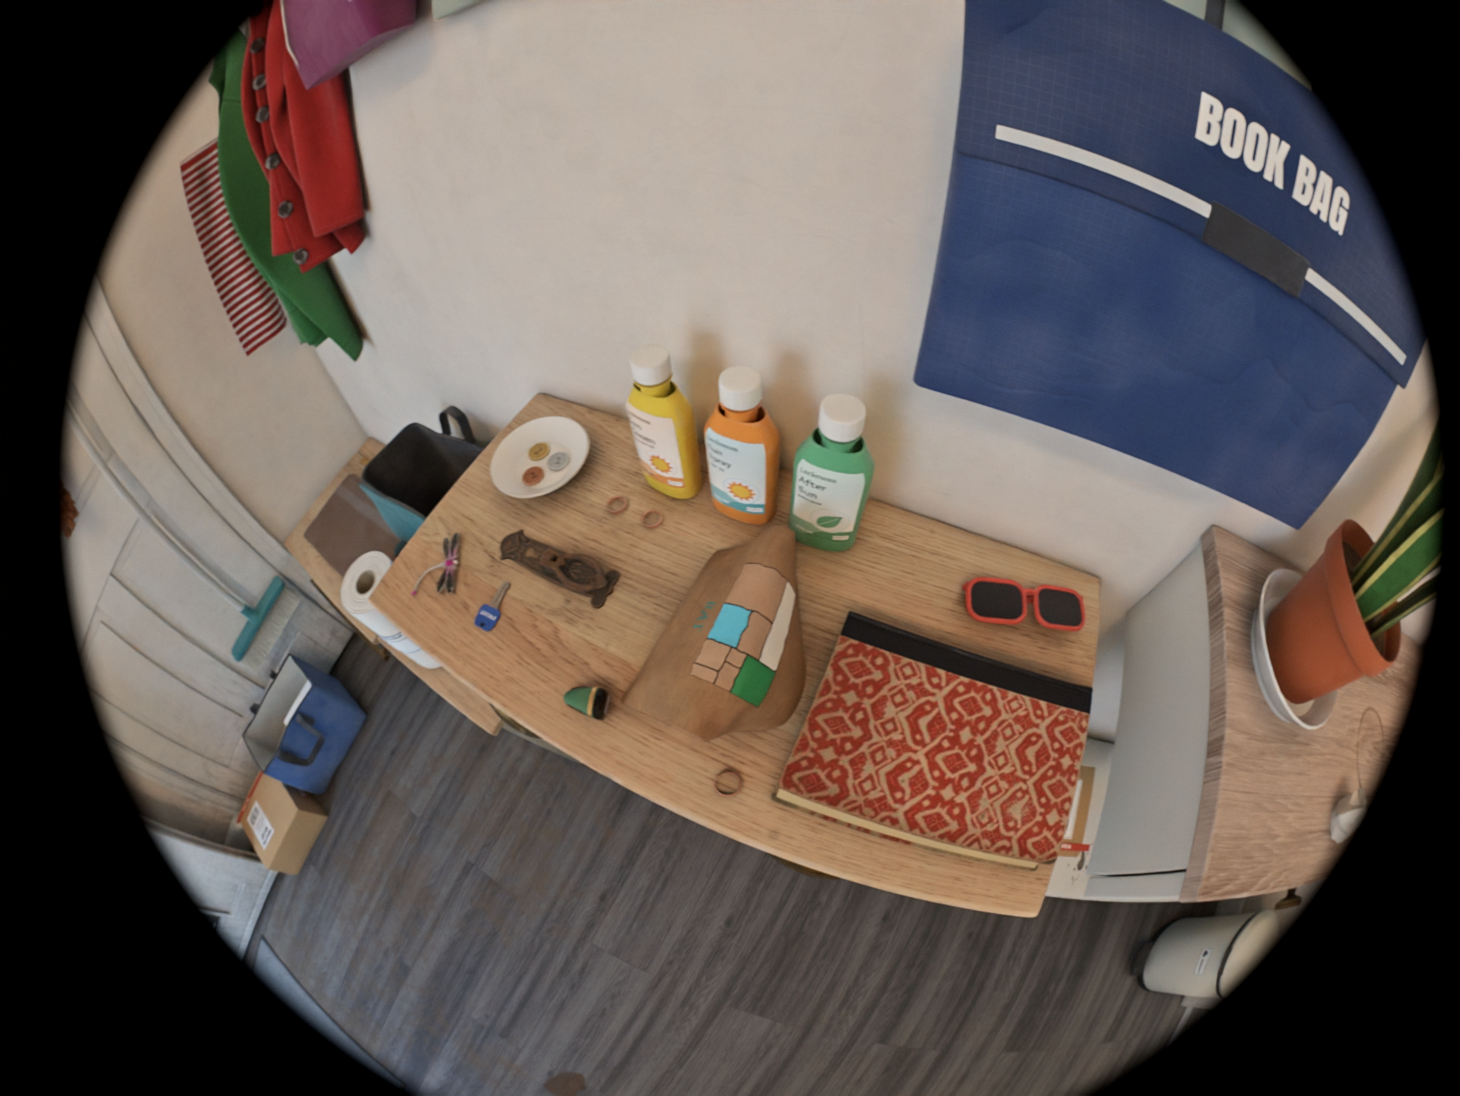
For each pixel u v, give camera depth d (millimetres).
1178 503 309
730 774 322
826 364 381
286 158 302
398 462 692
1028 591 382
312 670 953
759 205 299
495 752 1058
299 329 582
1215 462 189
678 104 257
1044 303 187
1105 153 124
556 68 252
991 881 256
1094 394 206
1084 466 336
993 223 172
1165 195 121
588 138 296
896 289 307
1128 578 394
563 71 253
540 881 861
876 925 806
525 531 451
